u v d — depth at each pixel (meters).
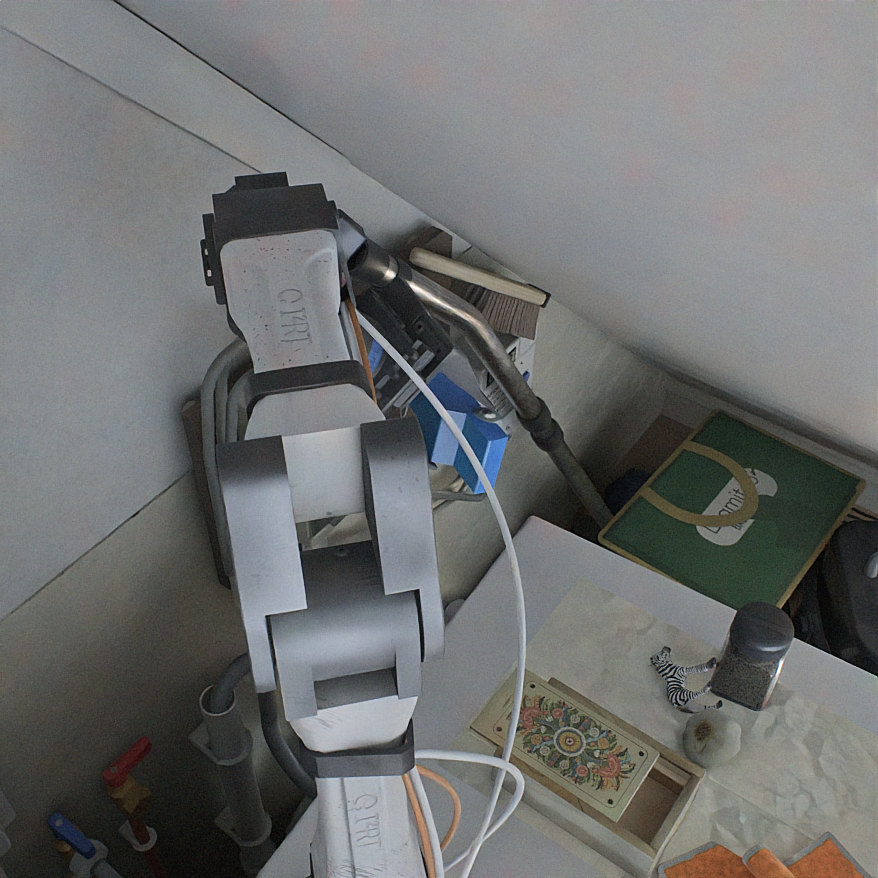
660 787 0.829
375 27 0.432
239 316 0.583
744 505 1.806
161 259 0.844
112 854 1.189
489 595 0.965
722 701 0.889
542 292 1.322
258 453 0.443
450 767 0.841
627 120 0.396
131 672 1.060
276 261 0.558
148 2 0.626
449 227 1.178
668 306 0.950
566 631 0.938
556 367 1.696
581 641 0.930
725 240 0.535
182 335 0.906
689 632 0.940
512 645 0.926
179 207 0.835
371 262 0.920
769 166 0.370
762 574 1.702
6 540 0.837
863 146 0.306
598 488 2.219
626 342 1.781
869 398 0.937
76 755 1.043
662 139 0.399
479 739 0.815
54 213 0.736
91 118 0.727
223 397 0.914
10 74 0.661
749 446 1.914
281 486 0.439
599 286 1.058
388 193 1.076
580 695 0.839
